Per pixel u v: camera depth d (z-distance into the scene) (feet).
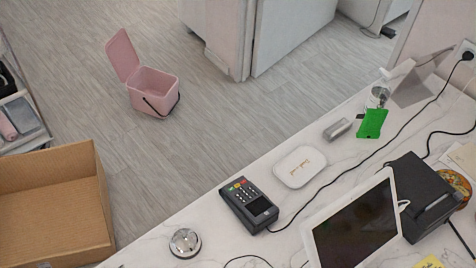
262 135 8.418
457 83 5.207
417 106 4.961
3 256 6.747
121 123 8.459
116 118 8.530
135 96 8.335
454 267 3.808
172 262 3.734
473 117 4.892
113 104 8.747
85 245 6.908
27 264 6.279
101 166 7.368
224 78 9.320
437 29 5.059
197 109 8.756
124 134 8.299
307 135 4.640
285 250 3.841
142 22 10.350
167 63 9.531
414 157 3.989
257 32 8.427
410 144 4.621
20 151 7.591
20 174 7.090
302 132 4.662
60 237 6.973
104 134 8.280
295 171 4.337
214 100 8.923
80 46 9.752
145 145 8.161
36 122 7.816
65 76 9.168
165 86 8.741
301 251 3.815
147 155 8.025
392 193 3.296
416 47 5.400
